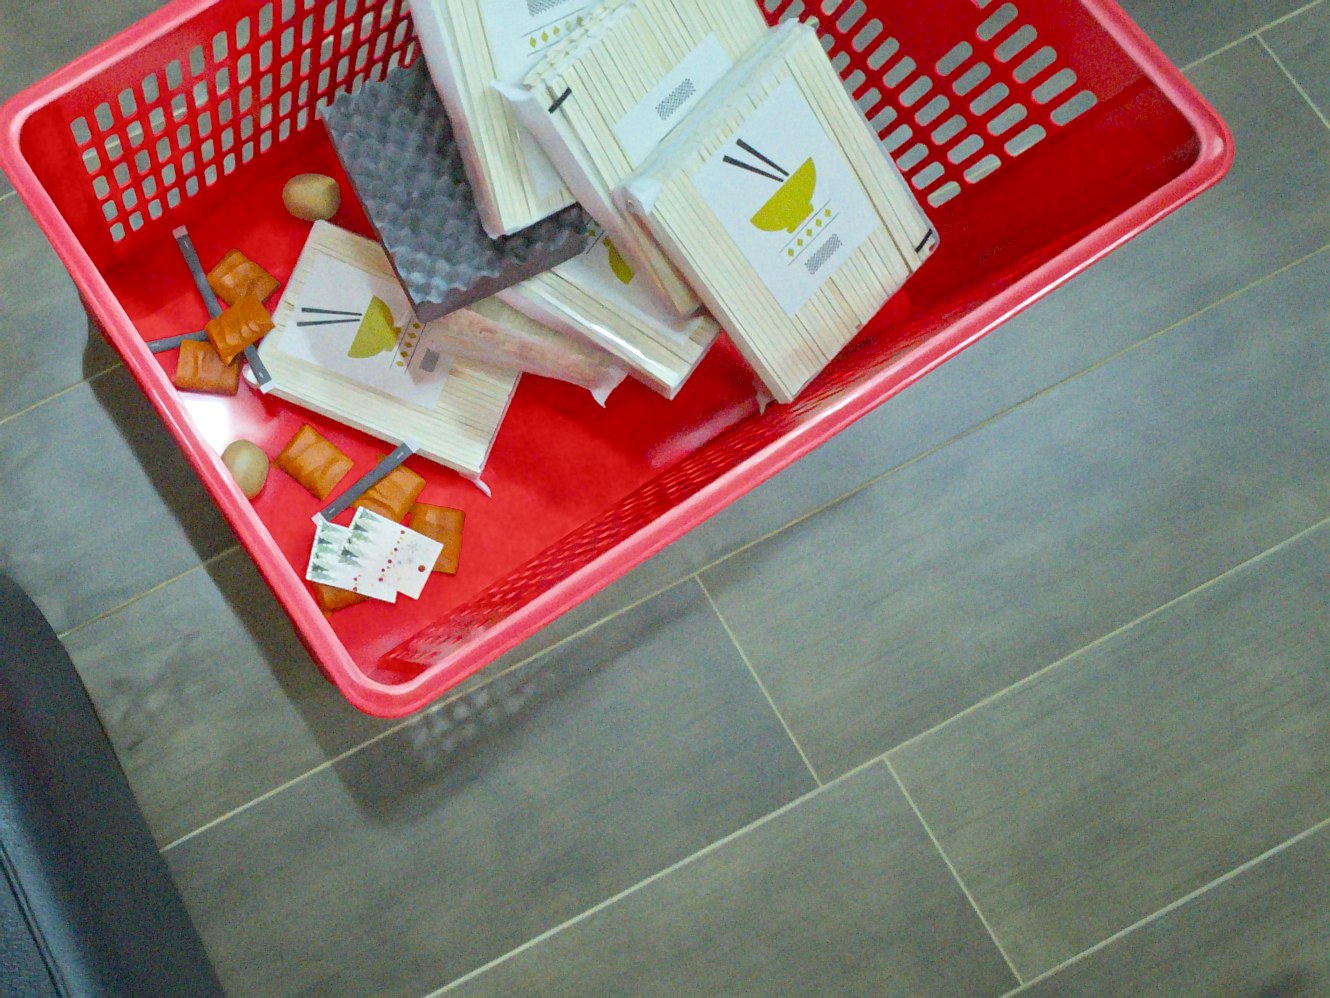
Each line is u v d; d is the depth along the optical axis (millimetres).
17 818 655
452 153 898
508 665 1009
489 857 978
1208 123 707
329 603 1001
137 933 718
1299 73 1083
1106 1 726
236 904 980
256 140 1001
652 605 1014
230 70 856
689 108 792
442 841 983
